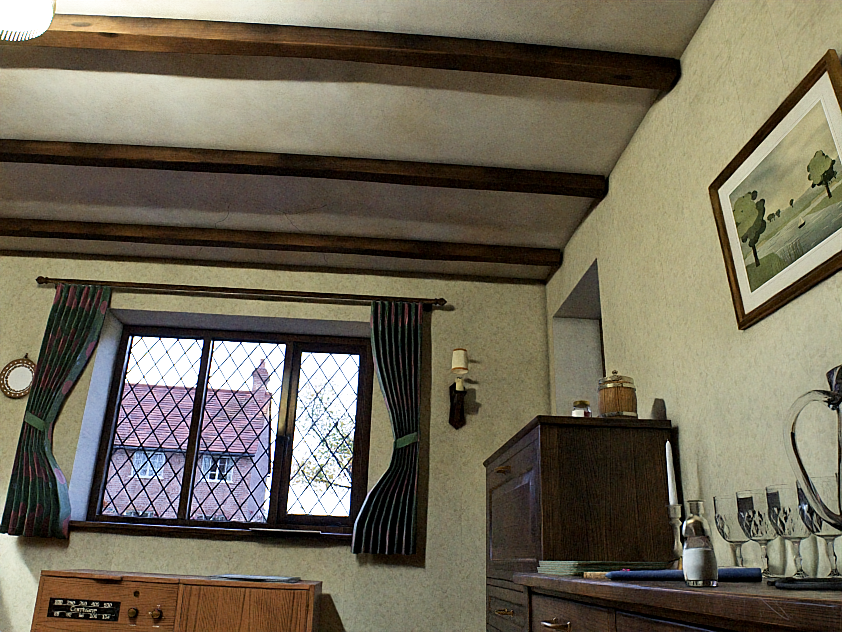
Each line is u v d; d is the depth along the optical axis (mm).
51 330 3069
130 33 1786
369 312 3313
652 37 1835
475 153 2407
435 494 3011
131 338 3452
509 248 3099
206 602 2337
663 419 1910
